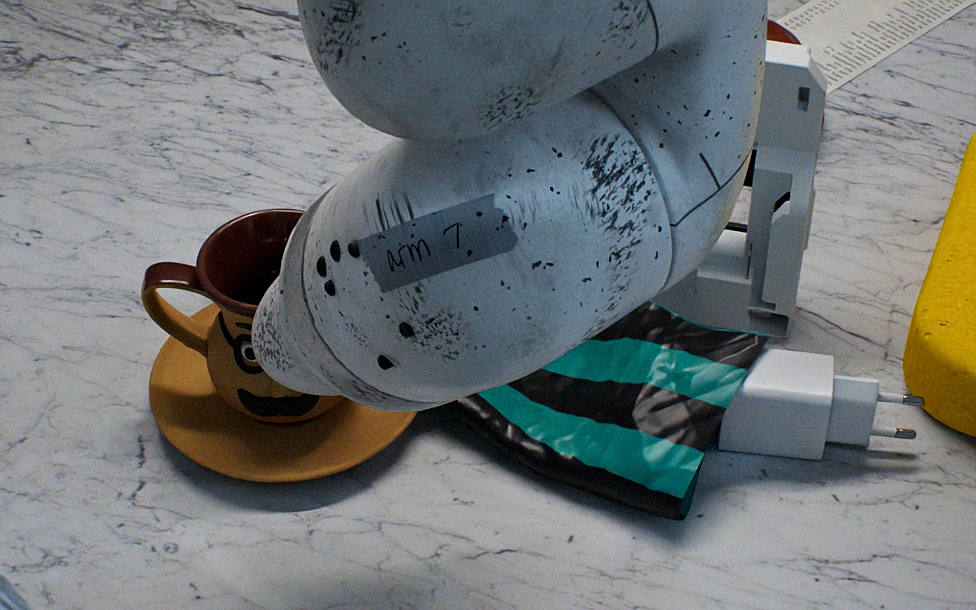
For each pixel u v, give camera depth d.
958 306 0.704
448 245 0.465
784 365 0.685
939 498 0.680
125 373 0.748
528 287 0.468
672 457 0.667
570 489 0.692
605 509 0.684
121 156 0.858
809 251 0.790
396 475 0.701
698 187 0.496
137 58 0.919
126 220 0.822
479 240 0.465
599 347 0.724
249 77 0.902
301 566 0.668
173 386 0.728
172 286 0.684
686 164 0.492
